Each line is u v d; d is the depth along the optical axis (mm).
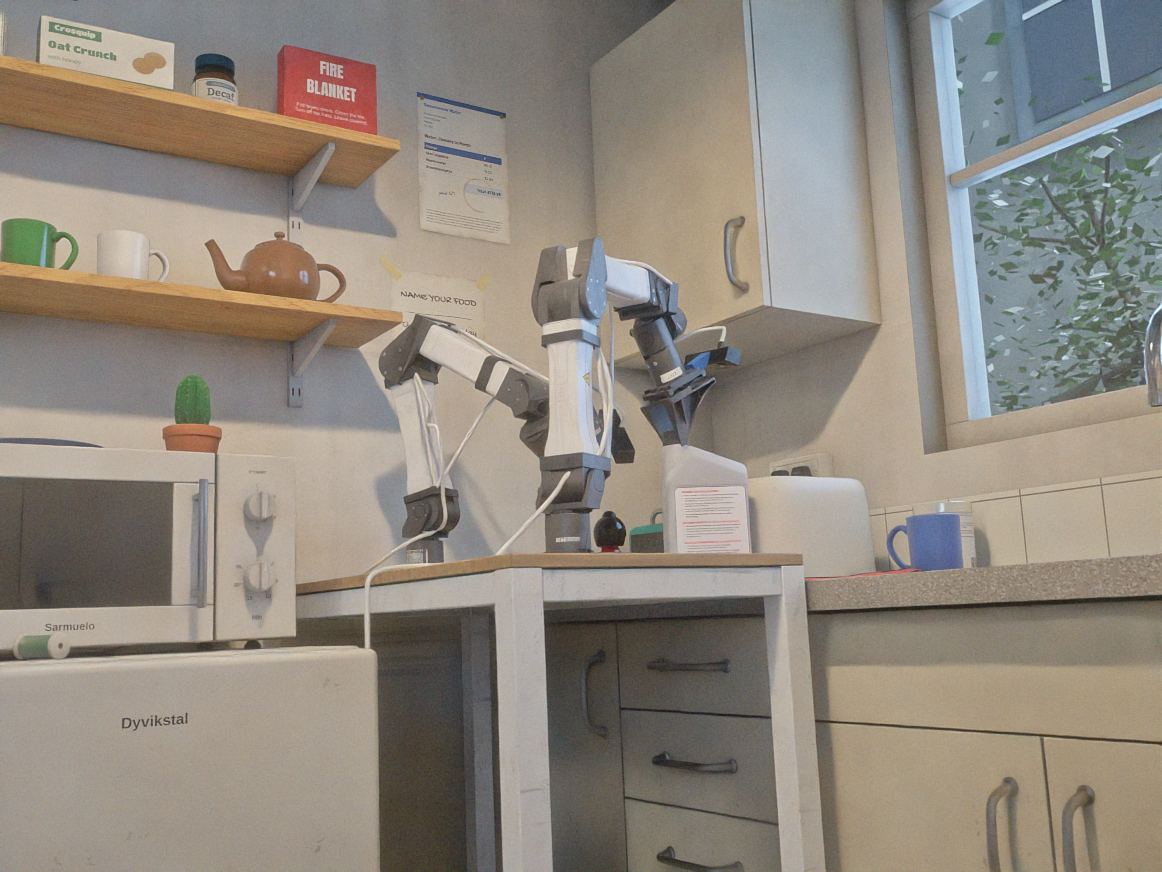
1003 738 1282
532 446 1807
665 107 2340
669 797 1776
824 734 1510
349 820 1394
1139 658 1155
